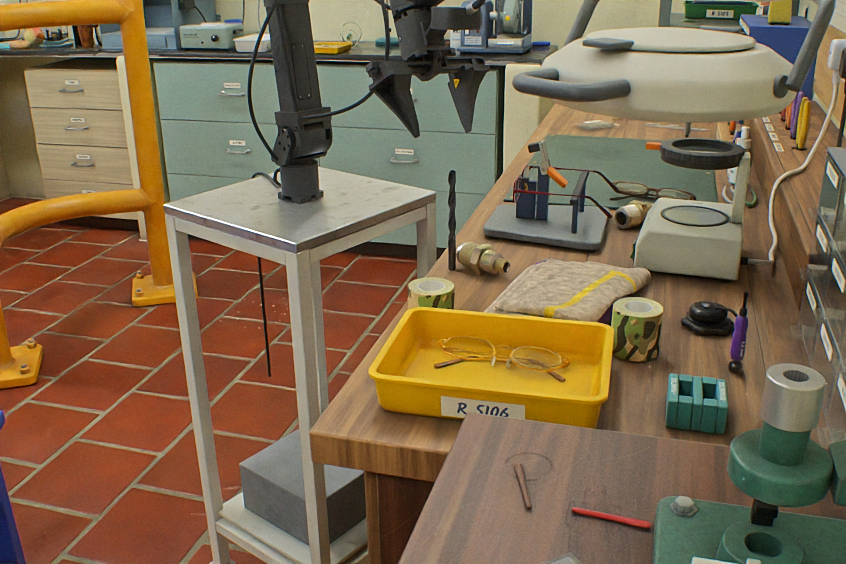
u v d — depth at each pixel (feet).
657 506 1.701
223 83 10.773
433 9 3.210
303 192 4.347
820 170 4.156
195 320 4.635
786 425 1.355
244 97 10.765
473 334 2.876
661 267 3.479
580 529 1.721
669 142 3.538
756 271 3.546
